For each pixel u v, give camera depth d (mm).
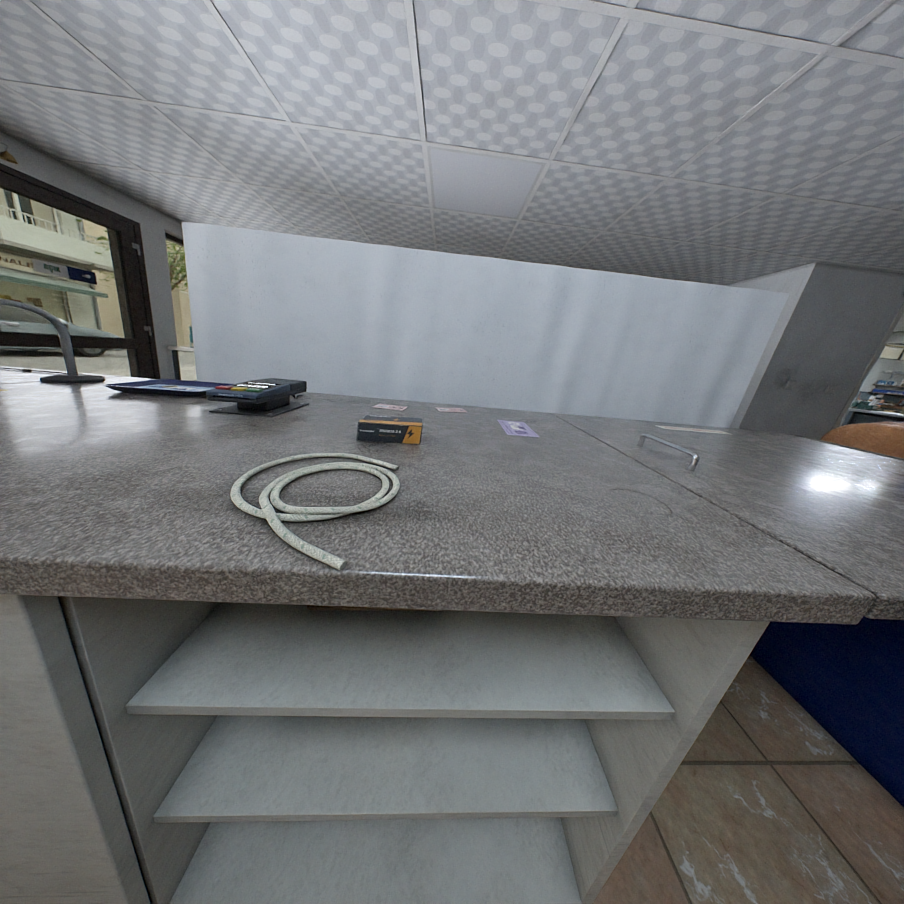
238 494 241
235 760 383
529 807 367
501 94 1036
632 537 243
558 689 327
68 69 1105
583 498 307
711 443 640
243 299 802
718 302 849
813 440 807
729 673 278
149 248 2317
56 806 263
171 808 340
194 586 173
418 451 405
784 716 737
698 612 197
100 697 254
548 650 371
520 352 872
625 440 590
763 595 195
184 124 1340
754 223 1705
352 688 309
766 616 201
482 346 860
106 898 314
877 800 600
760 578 207
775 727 711
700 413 947
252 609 388
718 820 551
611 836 377
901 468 578
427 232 2273
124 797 295
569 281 818
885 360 5882
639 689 335
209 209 2235
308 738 411
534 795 377
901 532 299
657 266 2519
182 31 924
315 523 221
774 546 250
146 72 1085
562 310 841
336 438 427
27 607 199
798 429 2538
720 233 1857
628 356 887
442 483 311
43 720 229
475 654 357
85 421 396
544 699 316
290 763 385
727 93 955
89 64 1075
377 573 178
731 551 236
